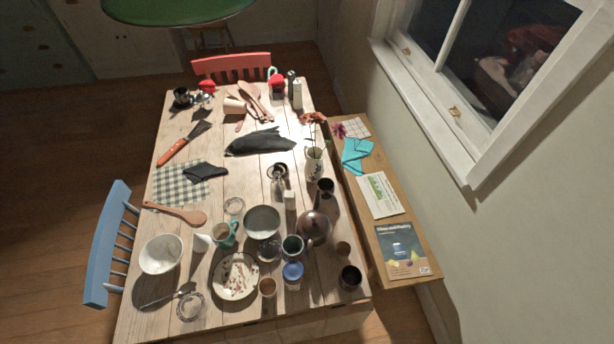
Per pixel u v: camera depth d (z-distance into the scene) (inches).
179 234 42.07
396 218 57.12
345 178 64.62
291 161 51.21
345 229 42.67
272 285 37.18
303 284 37.53
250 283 37.01
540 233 32.03
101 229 37.06
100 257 35.56
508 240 36.75
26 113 103.61
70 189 82.30
